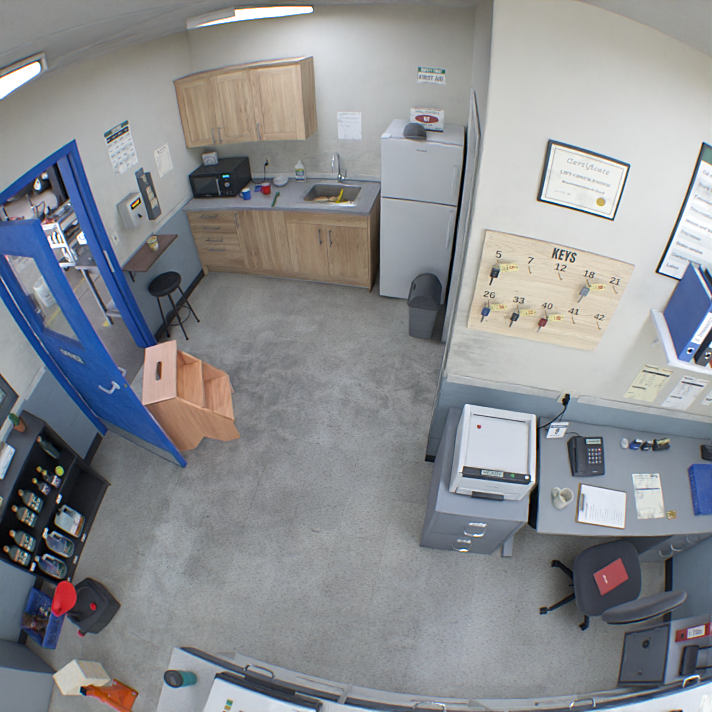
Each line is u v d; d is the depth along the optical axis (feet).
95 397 7.744
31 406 6.618
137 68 6.911
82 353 6.030
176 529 7.916
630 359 5.368
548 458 6.387
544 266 4.575
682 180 3.071
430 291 10.402
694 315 3.606
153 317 11.164
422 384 10.481
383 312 12.189
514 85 3.024
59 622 5.811
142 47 6.646
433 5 6.812
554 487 6.032
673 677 3.701
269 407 10.083
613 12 1.949
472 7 6.015
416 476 8.859
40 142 5.121
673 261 3.864
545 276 4.682
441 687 5.738
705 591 4.821
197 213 11.519
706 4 0.654
